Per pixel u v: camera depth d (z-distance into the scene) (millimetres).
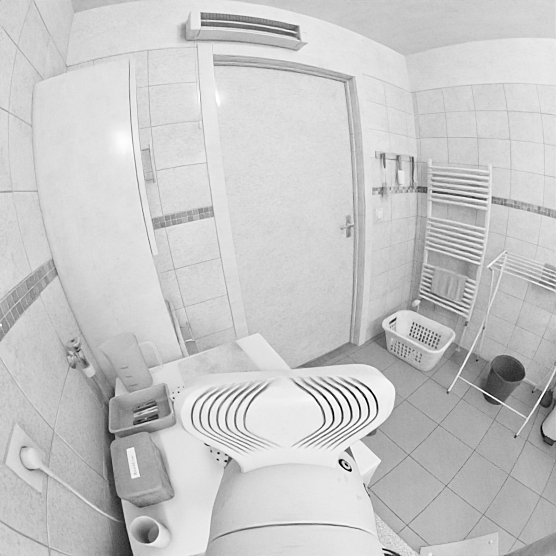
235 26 782
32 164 417
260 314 1522
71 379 462
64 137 449
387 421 1263
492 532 387
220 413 84
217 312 1284
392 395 85
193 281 1172
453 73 1074
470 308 1527
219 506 71
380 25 947
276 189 1318
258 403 84
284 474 77
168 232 1045
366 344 1989
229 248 1201
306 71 1118
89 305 628
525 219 1039
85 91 428
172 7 637
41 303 423
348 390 86
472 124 1150
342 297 1825
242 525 55
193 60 813
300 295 1625
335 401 83
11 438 163
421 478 857
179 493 348
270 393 86
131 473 320
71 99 415
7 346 250
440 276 1719
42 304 427
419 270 1994
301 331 1732
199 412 85
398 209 1723
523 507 399
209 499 341
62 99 400
